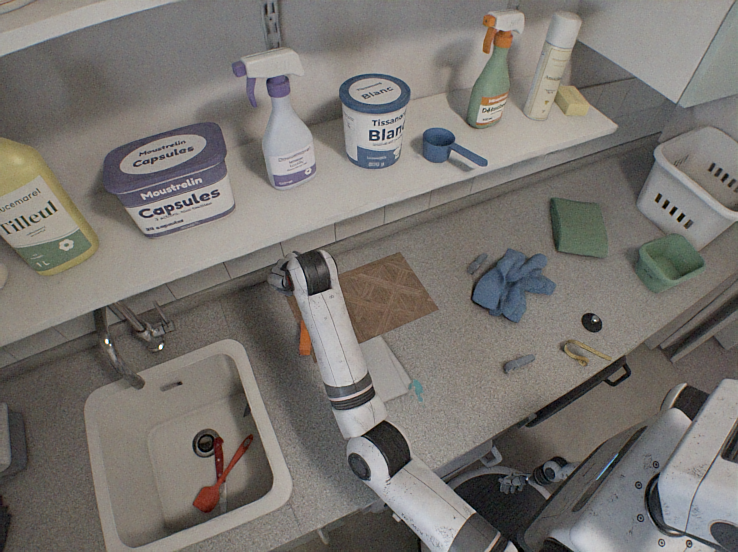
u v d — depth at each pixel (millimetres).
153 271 559
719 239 1197
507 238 1174
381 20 673
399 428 621
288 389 899
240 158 710
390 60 747
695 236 1102
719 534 298
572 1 806
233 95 662
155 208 546
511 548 499
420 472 588
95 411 843
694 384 1812
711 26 585
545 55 695
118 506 750
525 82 897
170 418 1060
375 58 730
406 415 868
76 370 904
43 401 851
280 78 519
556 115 816
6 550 649
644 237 1191
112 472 793
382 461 573
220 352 944
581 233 1121
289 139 589
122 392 882
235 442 1041
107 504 725
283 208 635
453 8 711
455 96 845
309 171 655
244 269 1010
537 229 1198
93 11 283
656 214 1204
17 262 566
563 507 565
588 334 987
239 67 477
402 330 992
